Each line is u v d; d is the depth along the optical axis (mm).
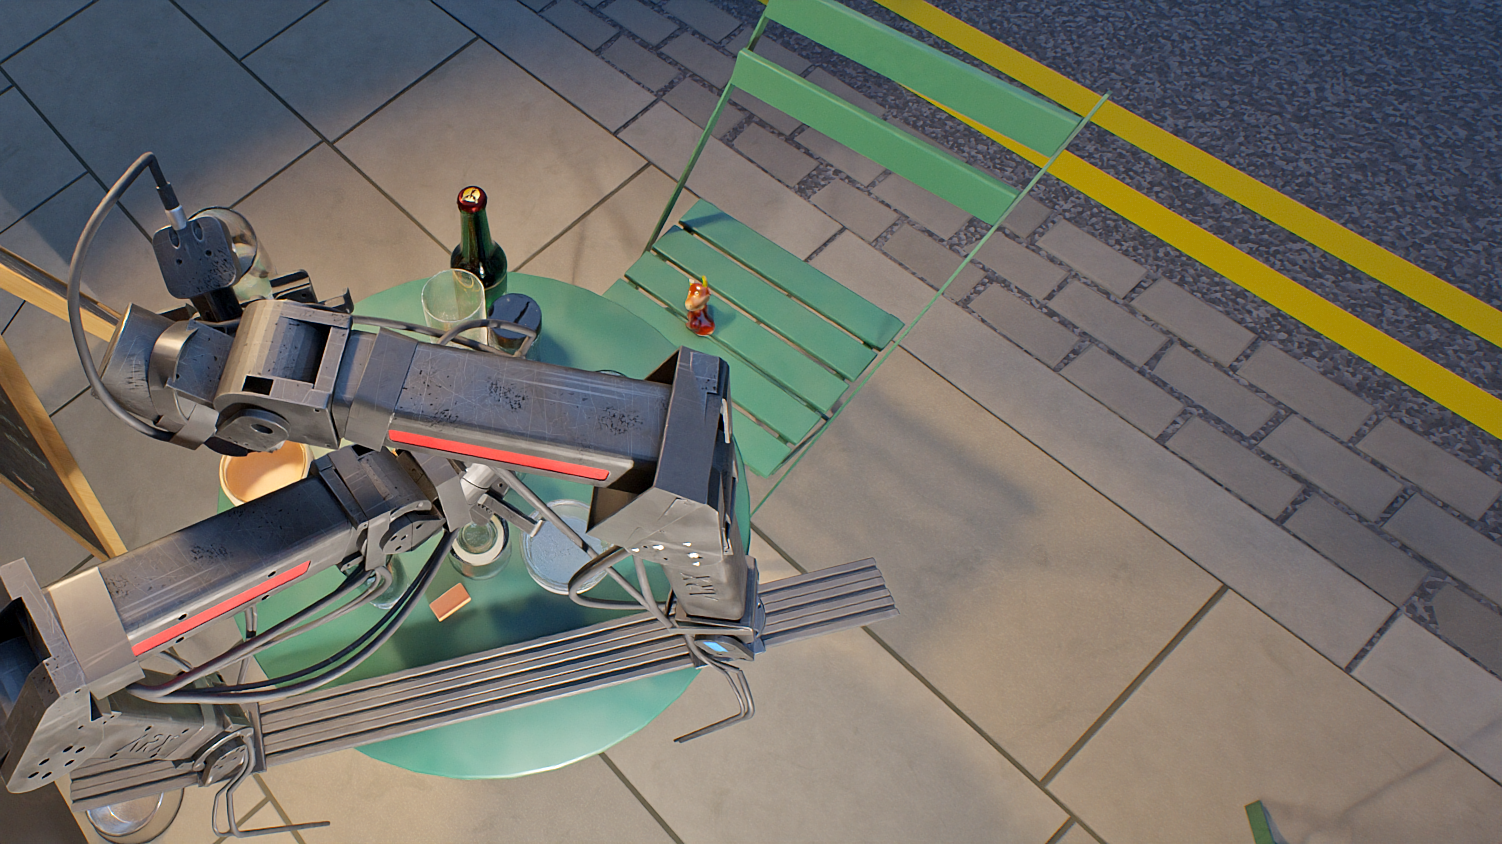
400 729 817
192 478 1784
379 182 2039
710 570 561
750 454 1176
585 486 912
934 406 1627
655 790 1425
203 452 1806
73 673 426
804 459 1621
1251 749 1333
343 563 570
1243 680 1373
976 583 1488
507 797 1452
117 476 1811
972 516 1535
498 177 1995
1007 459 1568
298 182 2073
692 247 1323
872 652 1466
